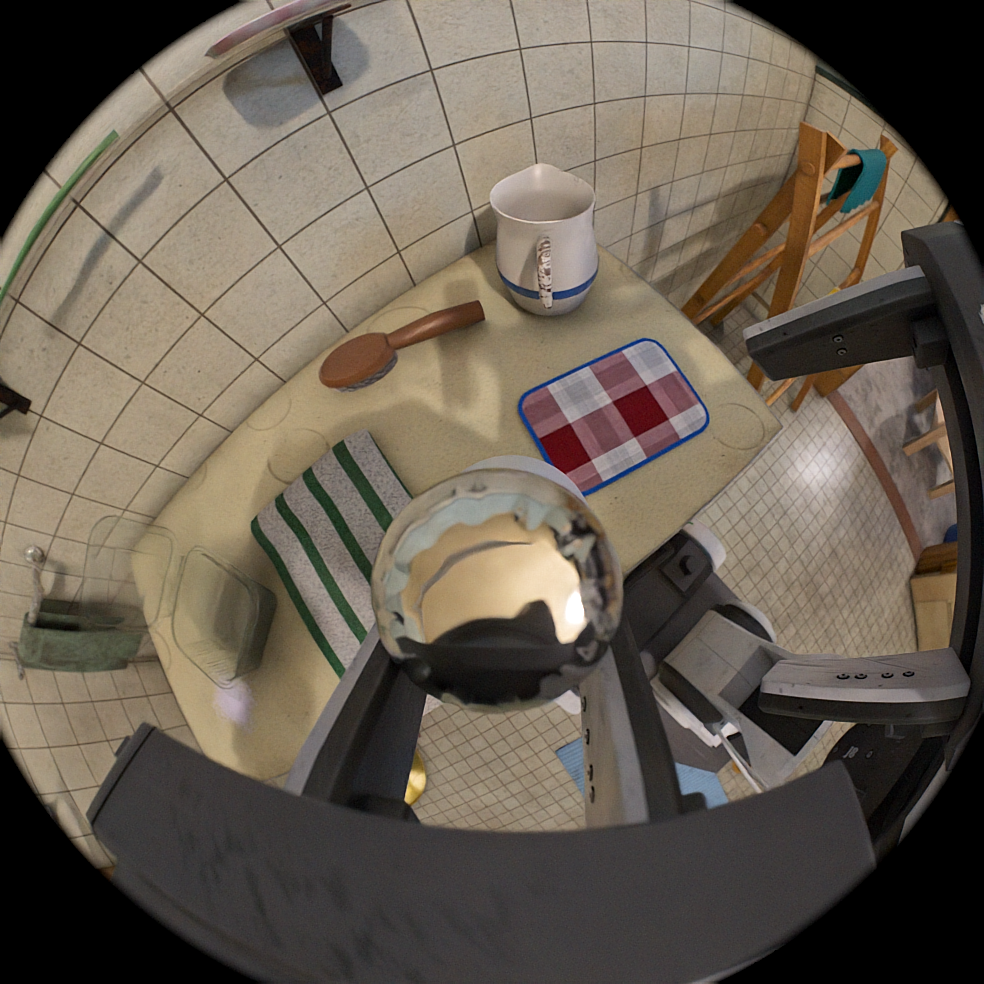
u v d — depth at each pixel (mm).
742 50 195
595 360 408
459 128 294
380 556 59
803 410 1106
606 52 228
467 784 1019
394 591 55
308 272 364
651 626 885
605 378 401
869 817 90
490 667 53
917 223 286
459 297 459
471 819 982
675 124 381
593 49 222
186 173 173
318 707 372
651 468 376
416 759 1062
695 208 631
